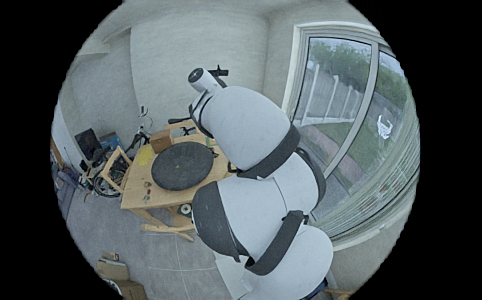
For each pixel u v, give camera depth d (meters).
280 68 1.039
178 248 0.796
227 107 0.125
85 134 0.571
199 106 0.360
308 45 0.647
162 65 0.916
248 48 1.078
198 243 0.889
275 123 0.102
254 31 0.911
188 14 0.556
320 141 2.470
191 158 0.825
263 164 0.112
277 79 1.155
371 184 0.337
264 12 0.653
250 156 0.111
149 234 0.819
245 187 0.119
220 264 0.371
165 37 0.683
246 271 0.331
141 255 0.567
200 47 0.932
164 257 0.663
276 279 0.053
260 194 0.110
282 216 0.101
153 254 0.643
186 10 0.498
